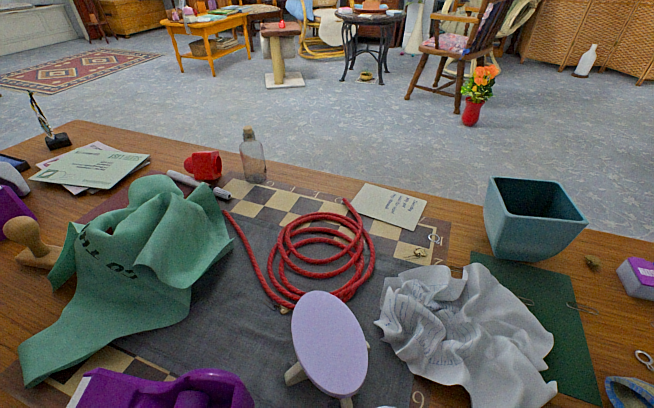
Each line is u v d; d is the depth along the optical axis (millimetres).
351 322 291
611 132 2310
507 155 2062
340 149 2131
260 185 556
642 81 3032
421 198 526
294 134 2303
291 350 326
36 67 3595
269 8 4006
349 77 3297
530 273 404
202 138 2260
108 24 4475
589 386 300
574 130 2337
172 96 2896
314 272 406
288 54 3023
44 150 655
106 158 605
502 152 2092
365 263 417
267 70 3492
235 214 494
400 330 316
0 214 442
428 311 317
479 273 368
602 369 313
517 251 394
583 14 3076
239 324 351
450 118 2506
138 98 2861
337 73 3401
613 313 361
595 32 3162
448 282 354
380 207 505
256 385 302
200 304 370
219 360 320
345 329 286
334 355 268
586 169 1930
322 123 2444
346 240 447
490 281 386
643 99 2799
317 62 3726
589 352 326
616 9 3028
